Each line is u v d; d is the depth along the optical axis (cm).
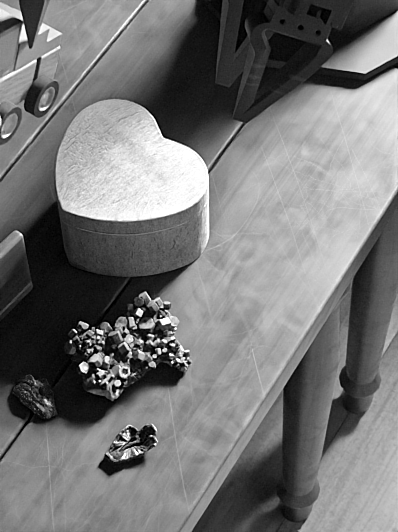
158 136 110.9
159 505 103.0
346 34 124.3
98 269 112.5
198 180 108.7
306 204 116.3
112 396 106.3
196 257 113.5
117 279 112.9
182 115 121.2
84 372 106.3
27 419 106.9
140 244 109.4
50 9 127.6
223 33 101.1
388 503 184.8
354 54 123.1
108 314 111.3
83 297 112.1
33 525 102.3
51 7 127.8
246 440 107.9
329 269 113.1
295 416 159.2
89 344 106.8
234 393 107.6
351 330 175.6
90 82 123.2
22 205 116.7
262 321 110.8
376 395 192.9
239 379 108.2
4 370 108.8
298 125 120.5
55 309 111.6
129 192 108.0
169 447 105.4
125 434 105.5
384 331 174.4
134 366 107.2
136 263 111.4
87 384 106.4
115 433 106.0
